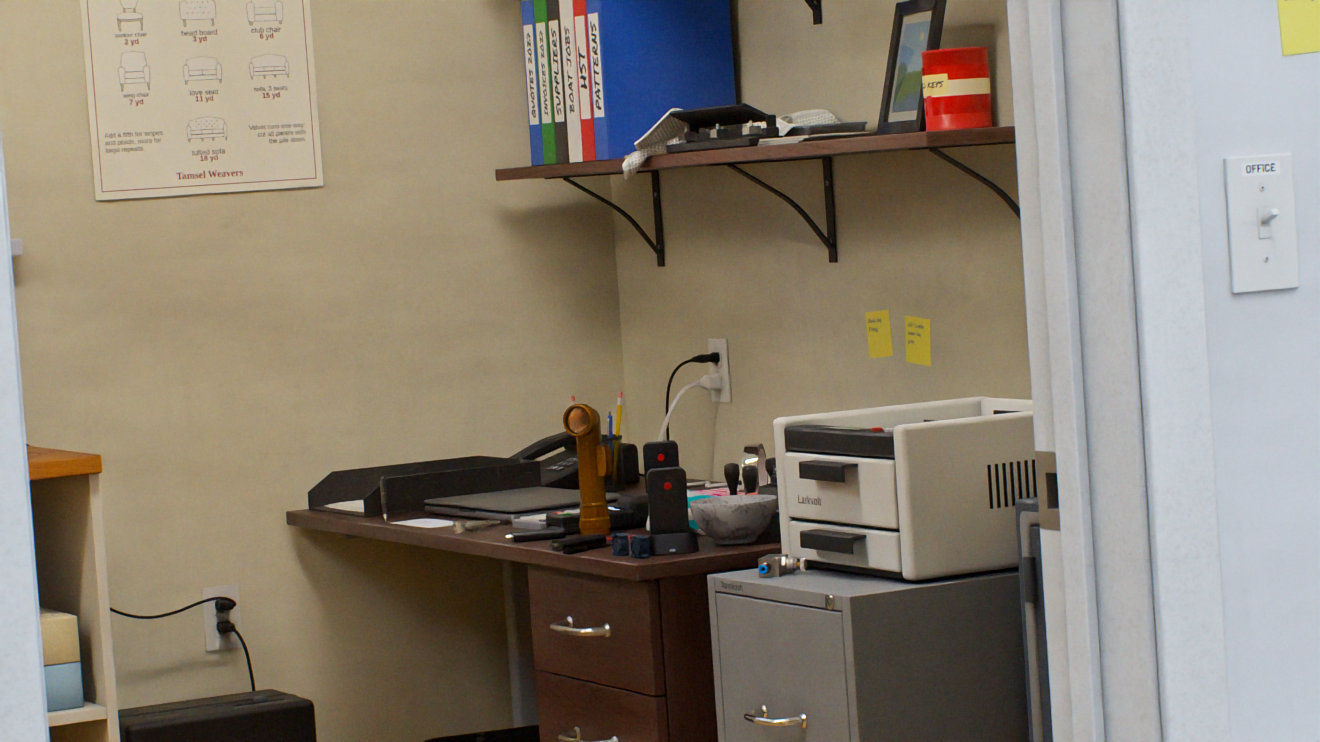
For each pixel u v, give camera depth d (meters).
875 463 4.536
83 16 5.855
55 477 5.326
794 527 4.751
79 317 5.865
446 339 6.188
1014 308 5.146
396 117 6.134
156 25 5.917
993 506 4.537
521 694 6.161
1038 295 2.882
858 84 5.501
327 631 6.090
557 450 6.297
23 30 5.810
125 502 5.910
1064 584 2.863
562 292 6.296
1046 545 2.904
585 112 5.789
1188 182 2.775
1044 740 4.430
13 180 5.807
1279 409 2.839
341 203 6.088
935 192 5.319
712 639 4.768
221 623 5.975
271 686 6.042
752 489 5.385
